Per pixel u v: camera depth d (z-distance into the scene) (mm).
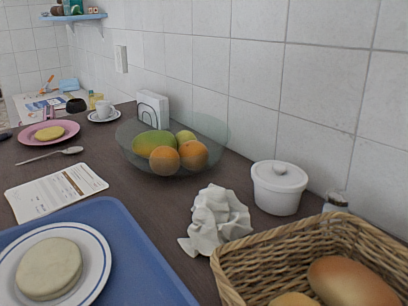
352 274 357
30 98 1885
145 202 609
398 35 424
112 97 1543
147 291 416
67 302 393
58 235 513
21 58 2011
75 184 685
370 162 492
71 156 825
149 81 1137
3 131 1041
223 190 537
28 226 535
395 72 436
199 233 510
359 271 359
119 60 1287
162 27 976
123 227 533
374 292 339
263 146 693
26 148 896
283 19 580
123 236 517
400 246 373
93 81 1782
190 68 885
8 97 2038
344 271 363
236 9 681
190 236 498
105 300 408
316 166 582
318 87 546
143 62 1149
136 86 1251
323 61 527
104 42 1482
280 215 539
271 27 608
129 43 1226
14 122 2100
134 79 1255
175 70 960
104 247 476
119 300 406
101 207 586
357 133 501
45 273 427
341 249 443
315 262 394
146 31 1081
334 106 527
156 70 1071
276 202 531
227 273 437
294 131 610
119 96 1450
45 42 2054
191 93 906
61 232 518
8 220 588
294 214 543
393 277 380
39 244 477
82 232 513
